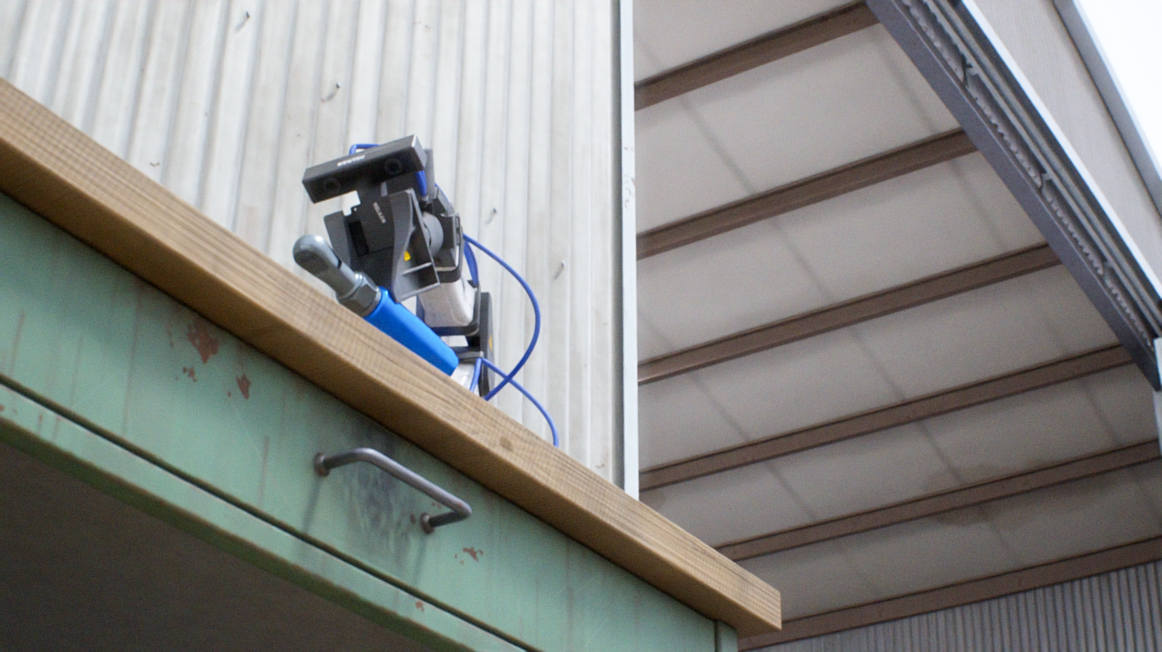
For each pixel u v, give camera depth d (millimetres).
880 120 10042
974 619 13521
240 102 2684
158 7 2590
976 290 11052
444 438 1416
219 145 2630
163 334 1195
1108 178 9135
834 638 14148
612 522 1578
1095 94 9482
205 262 1195
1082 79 9225
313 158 2833
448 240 1888
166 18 2593
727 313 11524
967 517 12965
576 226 3536
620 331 3570
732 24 9651
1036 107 7190
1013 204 10408
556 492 1511
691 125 10271
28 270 1099
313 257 1616
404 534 1372
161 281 1203
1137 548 12965
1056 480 12256
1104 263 8362
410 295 1704
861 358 11702
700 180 10618
